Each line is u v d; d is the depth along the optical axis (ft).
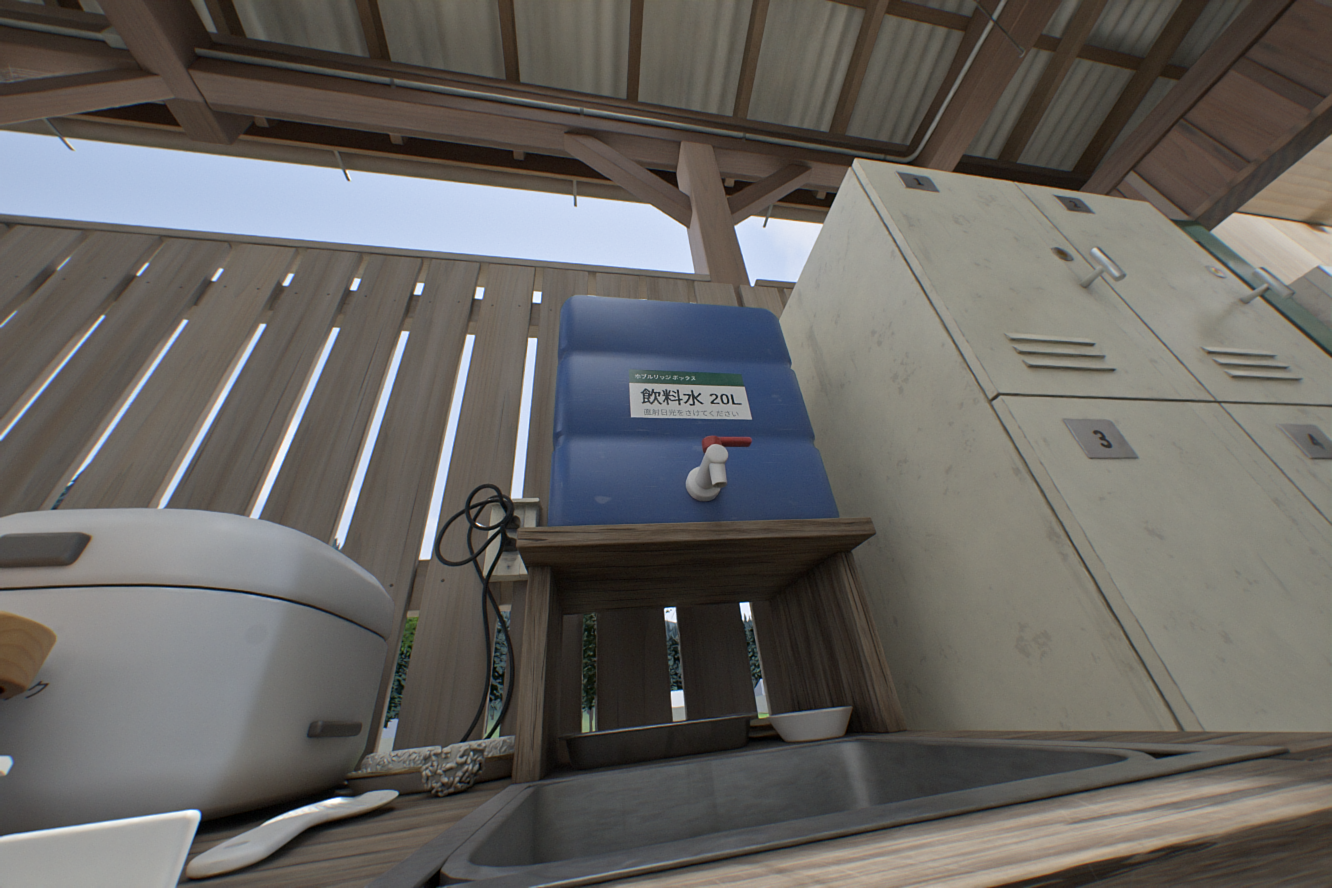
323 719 1.250
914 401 1.819
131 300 2.744
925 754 0.977
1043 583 1.296
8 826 0.763
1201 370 1.738
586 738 1.390
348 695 1.377
